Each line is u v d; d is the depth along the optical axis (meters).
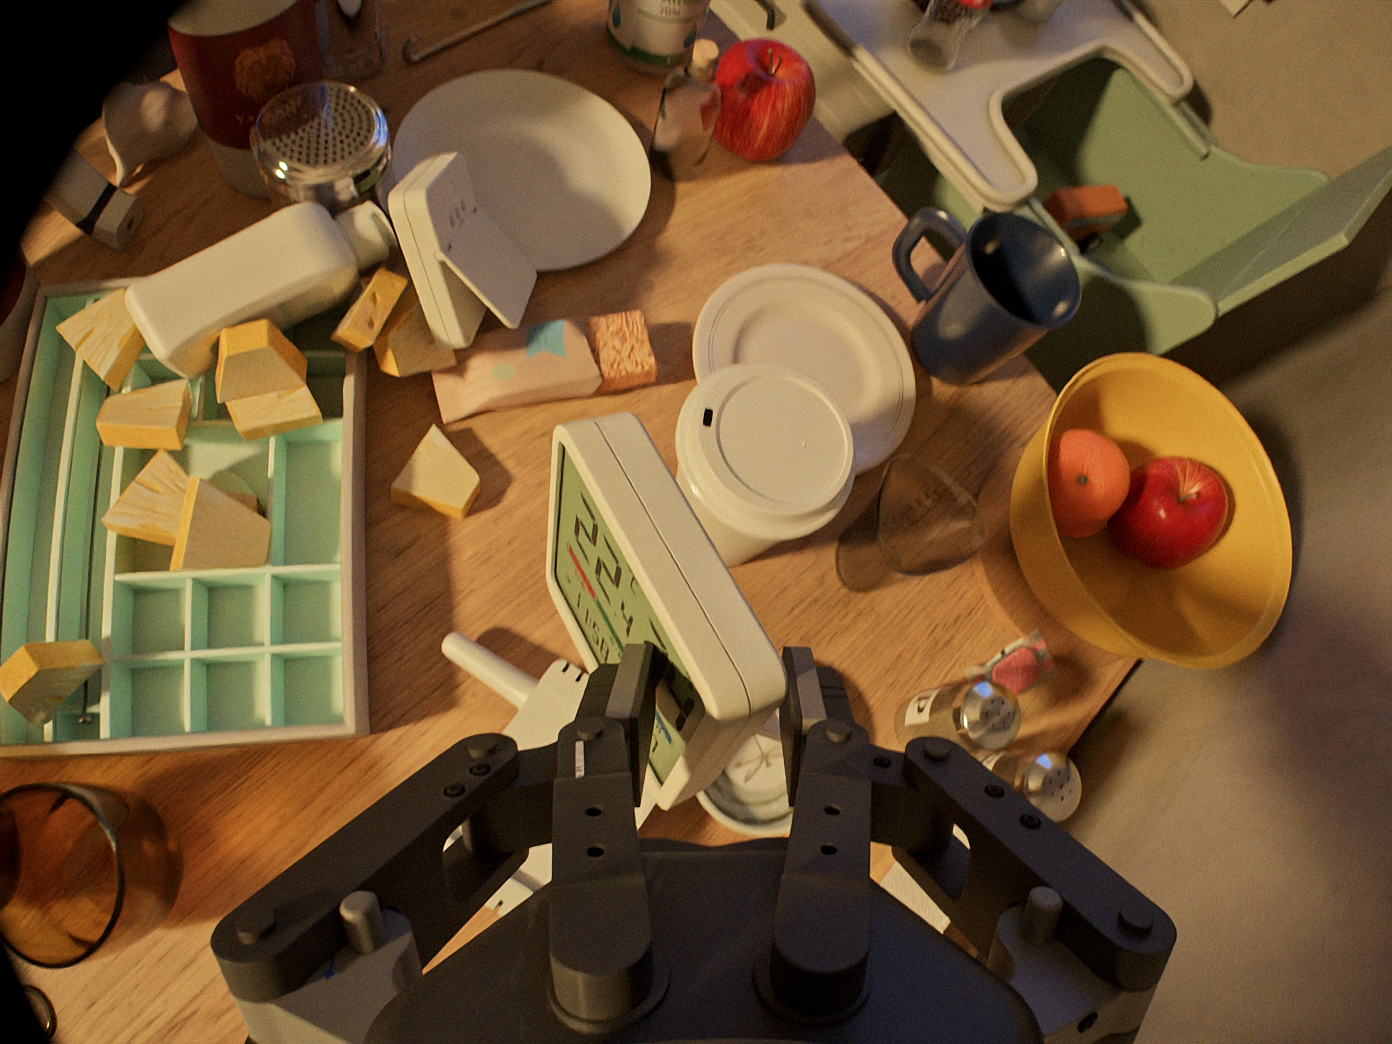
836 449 0.371
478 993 0.088
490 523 0.429
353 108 0.354
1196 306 0.633
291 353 0.351
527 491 0.440
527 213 0.468
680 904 0.105
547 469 0.447
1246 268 0.668
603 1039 0.084
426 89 0.470
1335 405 0.735
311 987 0.092
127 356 0.341
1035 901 0.109
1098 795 0.491
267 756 0.364
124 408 0.327
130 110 0.351
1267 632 0.475
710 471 0.344
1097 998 0.102
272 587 0.358
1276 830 0.346
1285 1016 0.263
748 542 0.392
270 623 0.353
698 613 0.163
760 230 0.538
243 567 0.371
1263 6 0.808
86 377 0.342
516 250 0.438
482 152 0.466
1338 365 0.827
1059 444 0.462
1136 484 0.507
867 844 0.110
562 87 0.492
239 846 0.350
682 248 0.512
